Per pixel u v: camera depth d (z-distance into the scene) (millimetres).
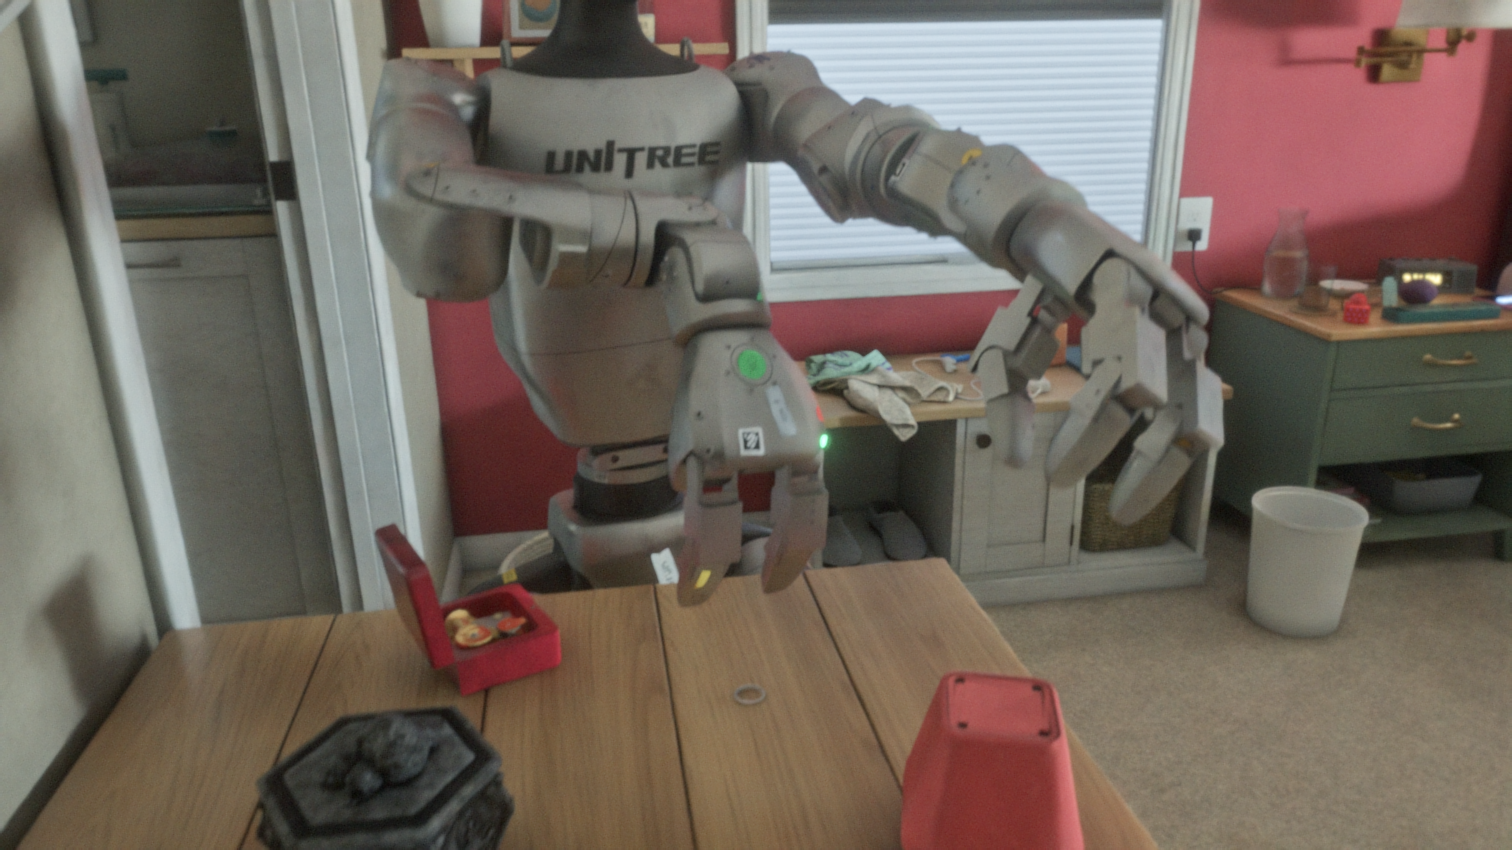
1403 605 2282
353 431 1776
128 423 761
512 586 790
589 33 800
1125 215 2525
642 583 911
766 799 604
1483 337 2255
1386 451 2308
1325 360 2216
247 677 732
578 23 798
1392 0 2449
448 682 722
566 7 798
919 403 2161
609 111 783
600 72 788
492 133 765
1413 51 2331
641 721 676
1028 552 2285
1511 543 2448
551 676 727
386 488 1825
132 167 1752
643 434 872
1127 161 2483
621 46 806
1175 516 2432
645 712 685
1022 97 2391
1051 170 2456
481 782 507
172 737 668
